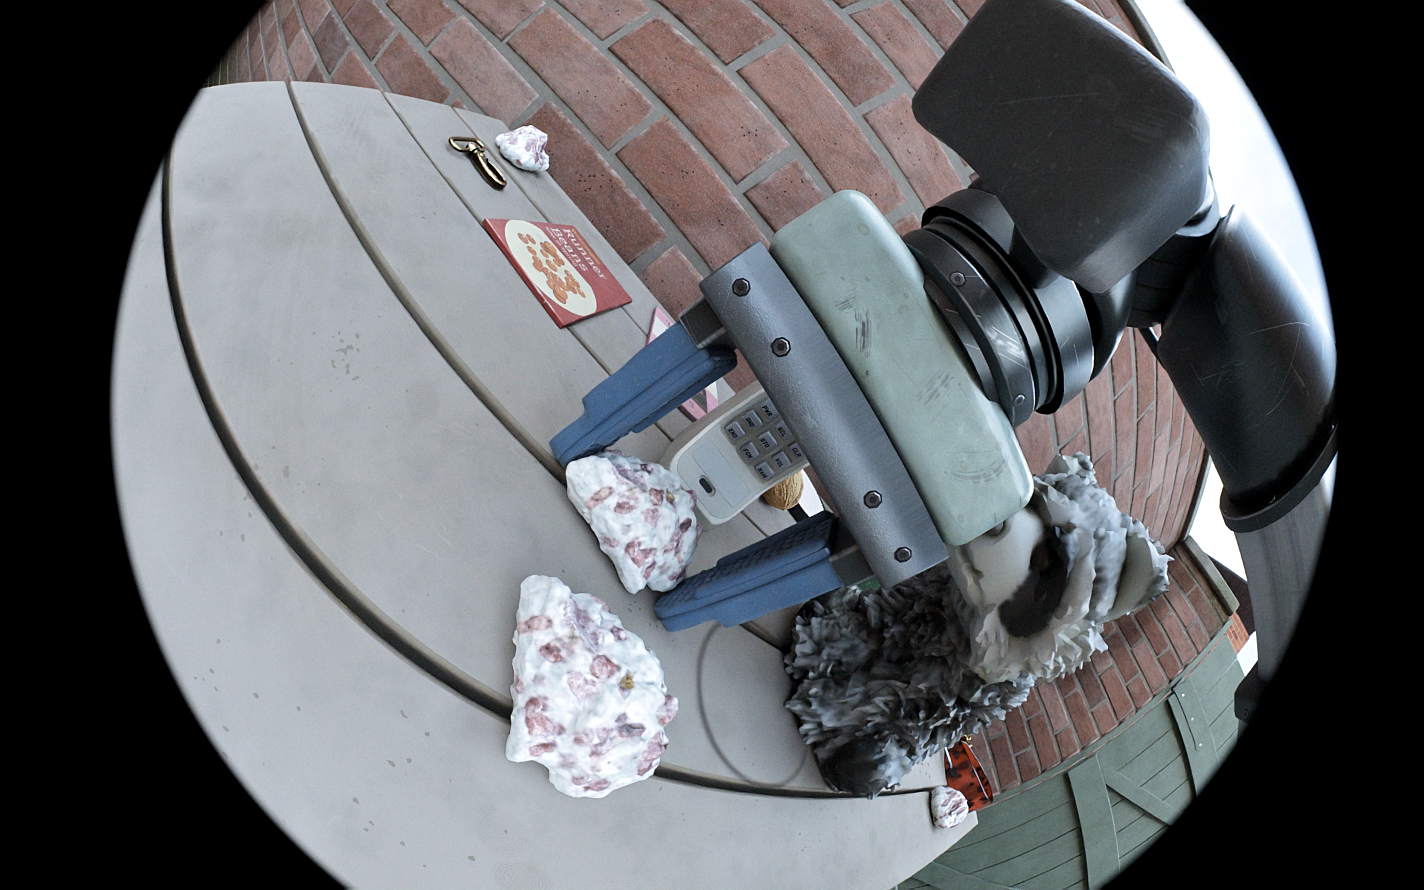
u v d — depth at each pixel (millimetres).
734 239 370
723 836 79
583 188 345
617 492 130
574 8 240
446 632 70
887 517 90
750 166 335
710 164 337
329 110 82
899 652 172
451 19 217
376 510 72
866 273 84
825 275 87
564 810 56
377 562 65
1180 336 58
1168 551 702
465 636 74
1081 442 467
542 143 261
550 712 64
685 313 109
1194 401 54
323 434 65
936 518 87
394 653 54
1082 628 99
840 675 173
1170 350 66
